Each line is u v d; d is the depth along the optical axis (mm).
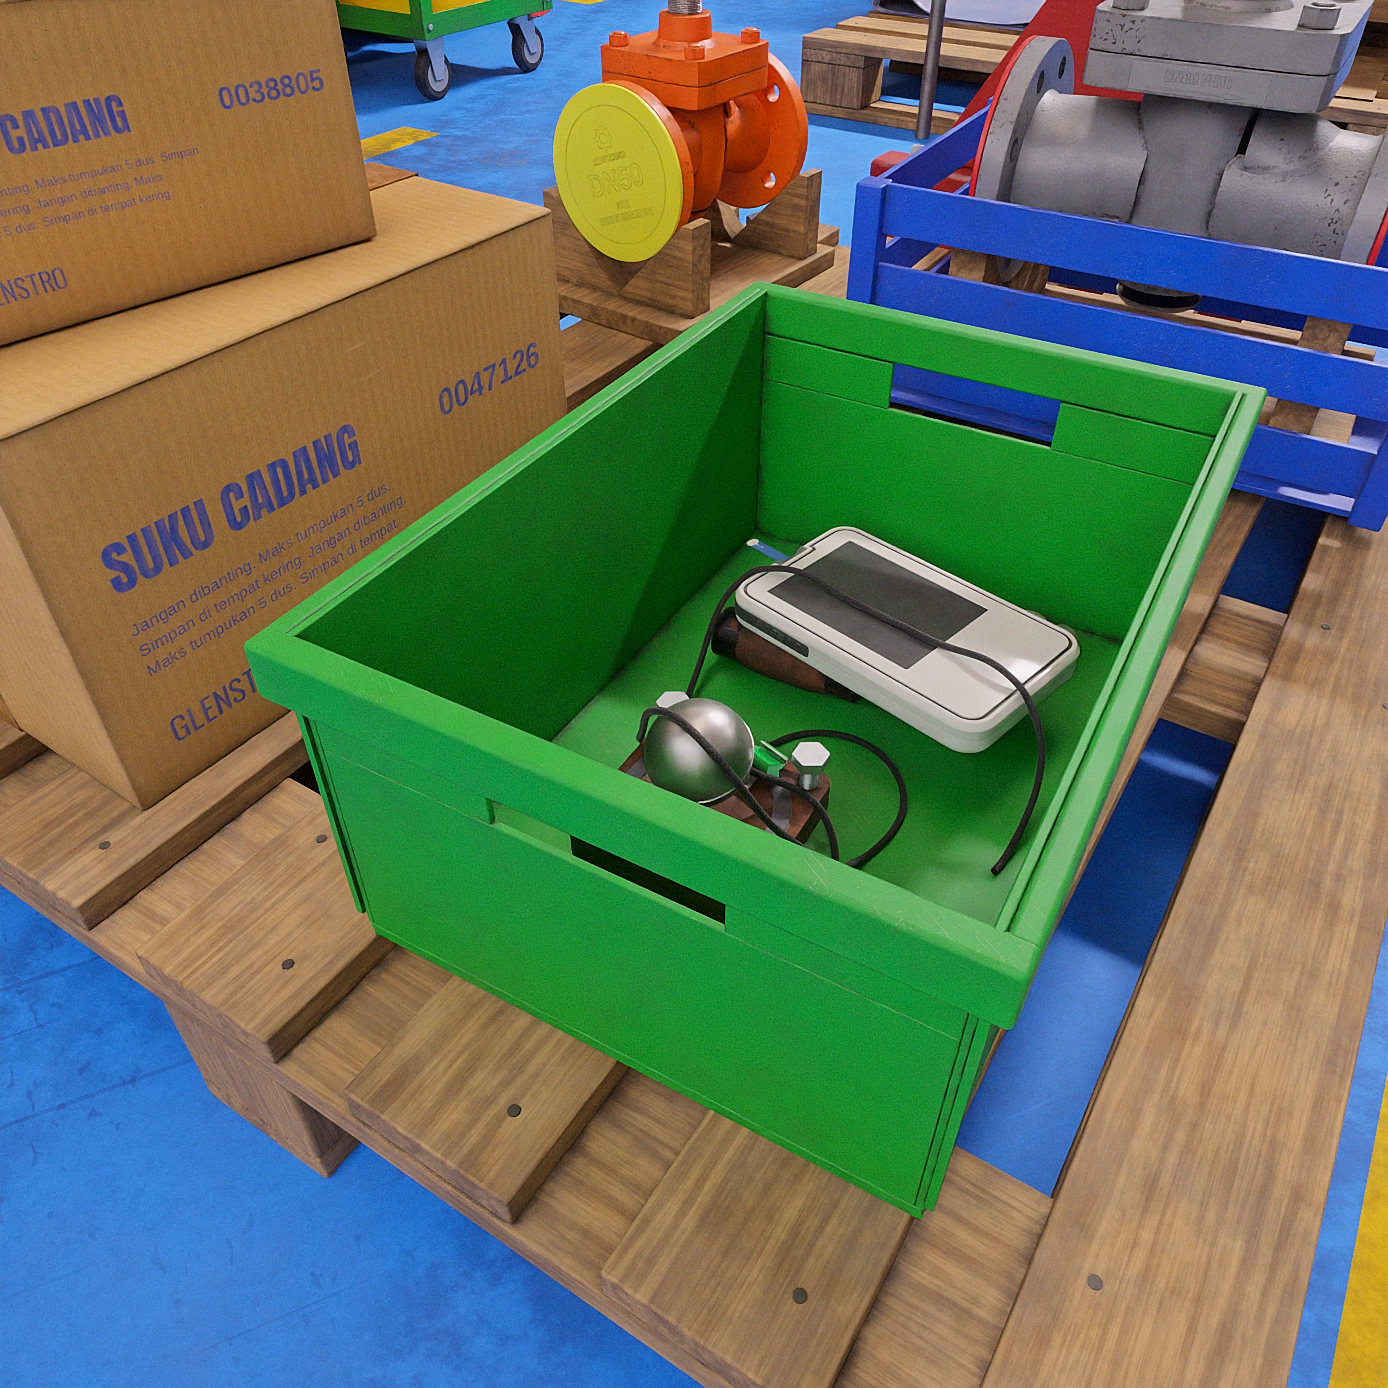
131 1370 565
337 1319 583
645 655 752
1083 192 949
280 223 654
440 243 698
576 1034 539
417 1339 576
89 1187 635
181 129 592
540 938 501
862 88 2313
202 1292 593
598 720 703
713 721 531
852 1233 476
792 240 1274
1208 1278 463
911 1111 432
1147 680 443
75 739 652
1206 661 804
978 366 702
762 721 703
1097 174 937
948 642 656
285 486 653
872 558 724
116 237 593
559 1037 547
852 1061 432
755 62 1127
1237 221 905
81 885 616
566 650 667
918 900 359
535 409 815
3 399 535
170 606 618
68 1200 629
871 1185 481
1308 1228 479
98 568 574
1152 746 914
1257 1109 520
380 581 498
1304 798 671
